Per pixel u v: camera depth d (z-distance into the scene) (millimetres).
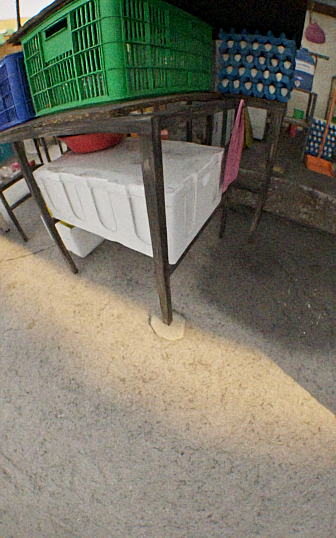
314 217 1221
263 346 774
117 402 648
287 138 1933
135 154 652
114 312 907
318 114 2121
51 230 821
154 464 495
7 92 415
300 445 484
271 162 797
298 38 387
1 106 476
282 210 1314
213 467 480
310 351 732
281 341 780
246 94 635
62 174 591
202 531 298
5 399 598
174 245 563
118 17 216
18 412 572
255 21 340
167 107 1144
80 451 509
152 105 374
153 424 596
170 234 528
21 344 782
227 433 561
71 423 579
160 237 474
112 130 321
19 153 547
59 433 545
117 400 654
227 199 1005
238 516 329
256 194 1331
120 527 306
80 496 381
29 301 943
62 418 588
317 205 1153
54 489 380
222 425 583
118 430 577
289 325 825
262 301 917
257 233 1236
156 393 674
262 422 573
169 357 768
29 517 250
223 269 1053
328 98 1855
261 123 1557
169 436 566
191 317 882
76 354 771
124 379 709
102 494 400
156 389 684
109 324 867
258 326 836
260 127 1593
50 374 703
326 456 423
